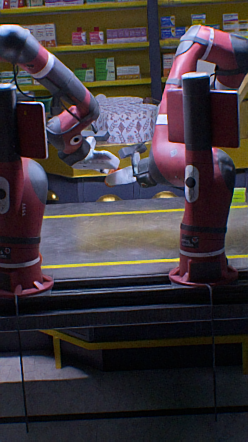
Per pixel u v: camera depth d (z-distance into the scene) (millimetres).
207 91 2807
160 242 3515
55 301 2919
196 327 4386
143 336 4401
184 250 2918
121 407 4198
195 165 2848
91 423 4071
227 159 2916
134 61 6441
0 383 4514
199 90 2793
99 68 6200
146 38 6146
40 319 2882
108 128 4187
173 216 3851
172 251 3401
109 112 4160
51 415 4165
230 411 4100
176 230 3655
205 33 3072
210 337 4394
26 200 2886
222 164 2897
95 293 2905
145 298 2909
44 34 6151
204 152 2841
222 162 2901
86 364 4655
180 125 2917
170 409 4152
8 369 4664
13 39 2855
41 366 4675
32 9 6094
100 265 3296
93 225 3794
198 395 4266
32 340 4856
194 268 2893
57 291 2940
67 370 4611
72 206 4106
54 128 3195
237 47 3084
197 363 4549
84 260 3362
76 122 3183
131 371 4555
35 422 4111
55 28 6241
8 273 2894
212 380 4406
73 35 6147
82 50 6429
